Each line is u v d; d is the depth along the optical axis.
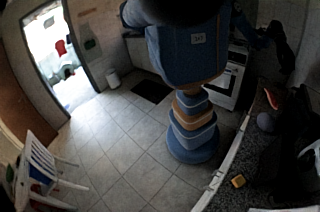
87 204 0.585
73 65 3.489
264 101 0.440
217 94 1.395
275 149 0.200
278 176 0.135
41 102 0.912
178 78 0.485
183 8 0.073
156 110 1.601
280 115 0.347
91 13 1.202
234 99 1.280
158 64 0.472
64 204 0.367
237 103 1.602
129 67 2.454
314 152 0.158
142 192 0.821
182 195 0.812
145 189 0.847
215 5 0.076
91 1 1.065
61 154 0.965
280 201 0.143
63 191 0.571
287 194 0.129
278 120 0.359
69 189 0.633
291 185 0.179
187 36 0.385
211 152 0.985
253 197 0.193
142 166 1.027
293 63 0.308
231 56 1.003
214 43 0.463
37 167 0.248
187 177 0.942
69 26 0.978
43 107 0.961
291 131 0.259
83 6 1.001
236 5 0.434
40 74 0.804
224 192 0.221
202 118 0.781
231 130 1.290
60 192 0.536
